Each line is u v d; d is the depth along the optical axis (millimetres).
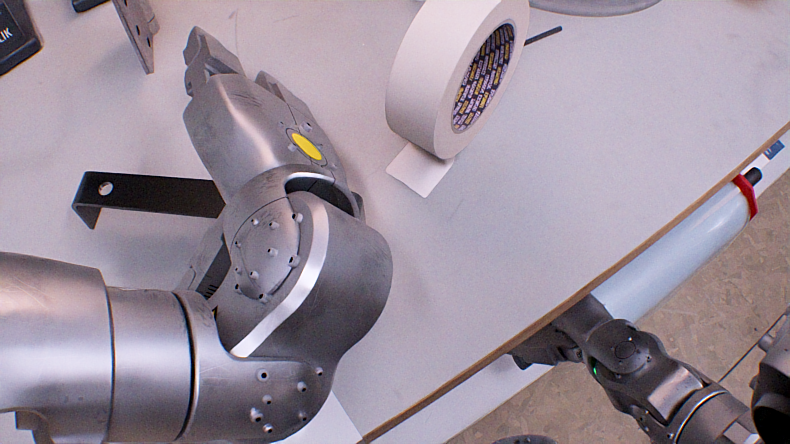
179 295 220
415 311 370
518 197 408
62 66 489
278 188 240
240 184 261
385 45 482
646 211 401
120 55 490
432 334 362
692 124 438
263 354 220
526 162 422
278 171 249
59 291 180
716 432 335
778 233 1387
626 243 389
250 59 479
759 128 436
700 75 464
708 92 455
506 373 1048
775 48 484
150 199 369
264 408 217
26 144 446
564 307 384
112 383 177
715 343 1254
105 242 398
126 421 186
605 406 1199
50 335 168
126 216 408
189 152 434
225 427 211
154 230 402
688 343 1258
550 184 413
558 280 377
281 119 292
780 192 1449
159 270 387
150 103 460
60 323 172
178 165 429
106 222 406
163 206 367
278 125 280
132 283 382
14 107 467
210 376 202
